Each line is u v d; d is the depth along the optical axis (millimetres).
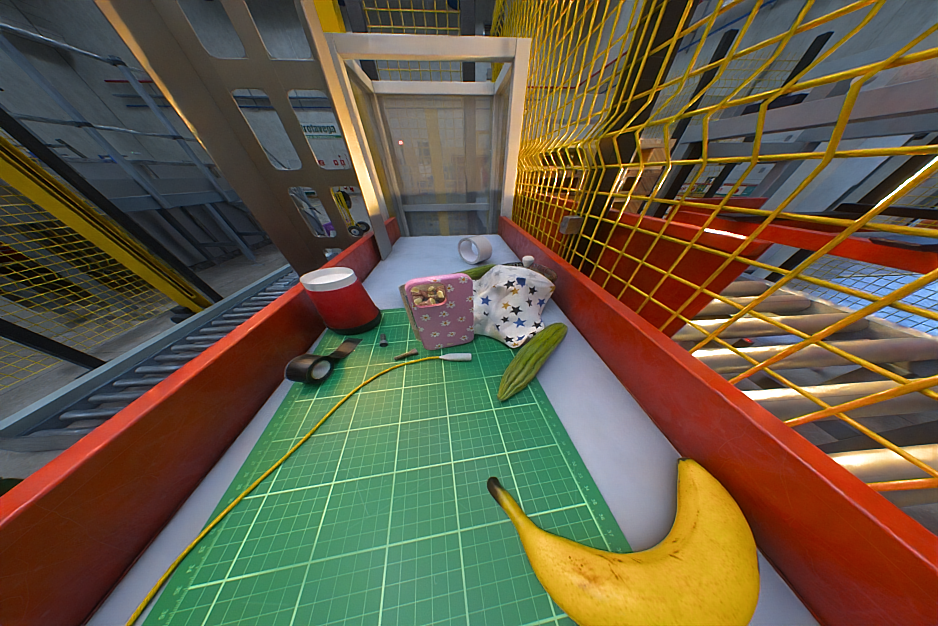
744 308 212
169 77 407
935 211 905
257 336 257
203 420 199
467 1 900
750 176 4752
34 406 991
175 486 177
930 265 674
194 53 435
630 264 436
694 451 196
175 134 2087
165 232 2476
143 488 159
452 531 160
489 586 139
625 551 151
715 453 179
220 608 132
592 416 238
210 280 2500
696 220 1312
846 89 779
